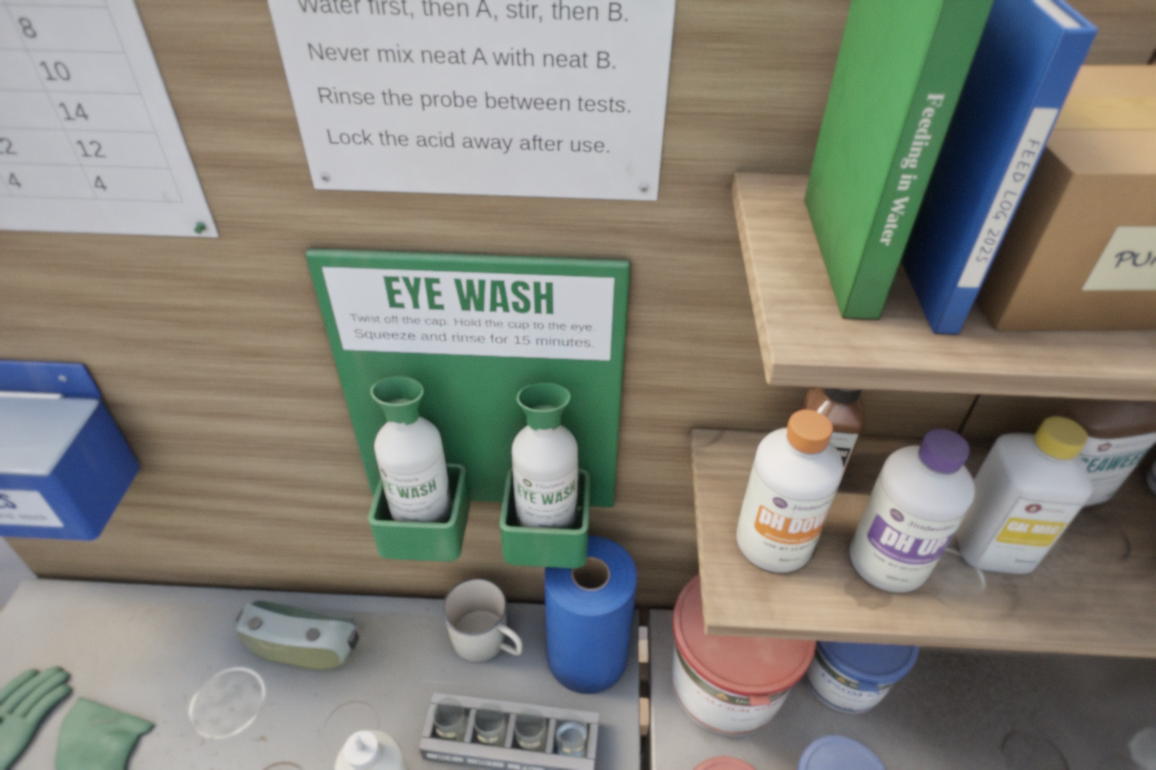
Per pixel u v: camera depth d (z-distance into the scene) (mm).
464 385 809
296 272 734
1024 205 457
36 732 967
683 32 565
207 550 1072
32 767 937
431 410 838
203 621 1080
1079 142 439
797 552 691
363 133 631
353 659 1042
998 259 484
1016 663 1047
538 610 1098
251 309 768
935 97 395
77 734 958
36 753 949
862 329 489
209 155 653
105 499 875
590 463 886
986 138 428
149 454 933
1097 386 465
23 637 1060
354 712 990
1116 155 428
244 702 998
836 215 516
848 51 505
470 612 1089
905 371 465
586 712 958
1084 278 461
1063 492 636
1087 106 473
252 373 830
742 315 742
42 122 638
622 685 1019
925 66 384
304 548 1057
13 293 769
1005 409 811
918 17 391
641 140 623
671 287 724
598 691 1008
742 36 565
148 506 1007
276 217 693
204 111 626
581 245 697
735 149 626
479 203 672
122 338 804
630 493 939
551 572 912
